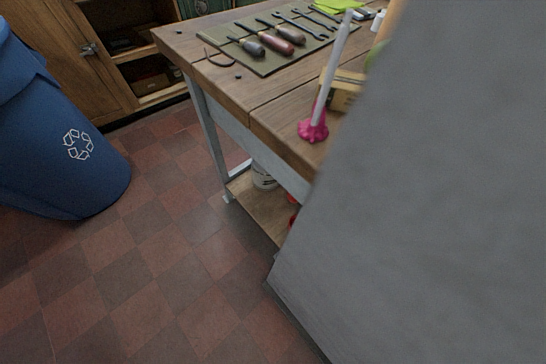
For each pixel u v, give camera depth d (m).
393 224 0.077
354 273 0.131
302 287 0.306
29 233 1.035
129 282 0.944
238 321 0.889
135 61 1.592
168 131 1.477
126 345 0.823
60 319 0.855
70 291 0.911
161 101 1.524
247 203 0.956
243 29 0.455
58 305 0.881
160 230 1.084
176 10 1.206
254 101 0.332
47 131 0.742
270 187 0.969
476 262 0.060
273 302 0.936
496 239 0.052
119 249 1.020
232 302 0.926
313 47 0.438
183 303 0.912
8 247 0.994
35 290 0.905
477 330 0.076
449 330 0.089
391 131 0.057
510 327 0.064
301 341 0.864
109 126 1.438
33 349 0.800
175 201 1.180
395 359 0.168
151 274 0.968
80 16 0.970
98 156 0.975
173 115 1.571
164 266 0.990
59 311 0.870
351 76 0.315
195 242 1.061
